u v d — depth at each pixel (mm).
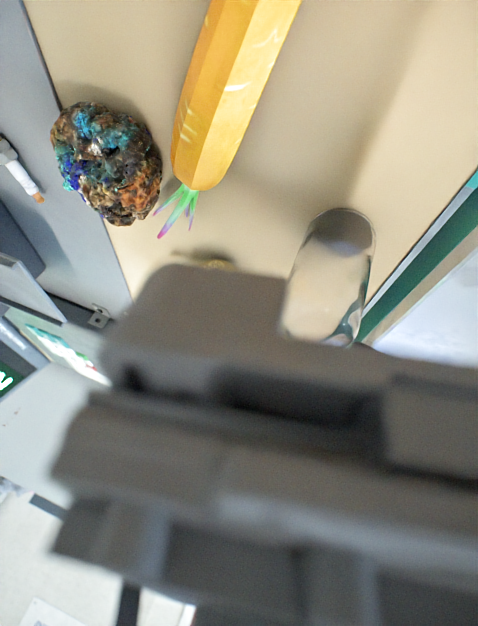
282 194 180
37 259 357
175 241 252
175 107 163
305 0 113
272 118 149
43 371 929
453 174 139
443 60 112
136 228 258
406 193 153
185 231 238
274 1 95
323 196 171
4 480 796
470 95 116
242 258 238
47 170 237
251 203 194
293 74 132
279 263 227
